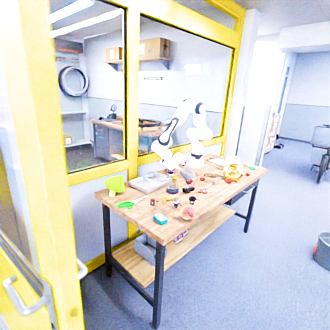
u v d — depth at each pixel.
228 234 2.405
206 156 2.507
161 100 3.760
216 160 2.368
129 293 1.661
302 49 3.220
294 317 1.542
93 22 3.730
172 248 1.851
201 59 3.058
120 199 1.465
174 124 1.685
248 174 1.962
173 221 1.250
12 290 0.525
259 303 1.631
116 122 4.127
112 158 4.395
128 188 1.629
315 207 3.074
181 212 1.259
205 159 2.397
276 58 3.495
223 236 2.369
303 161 5.194
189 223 1.248
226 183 1.799
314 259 2.096
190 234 2.041
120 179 1.506
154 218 1.252
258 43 3.632
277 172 4.379
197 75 3.159
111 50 4.010
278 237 2.392
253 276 1.868
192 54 3.141
